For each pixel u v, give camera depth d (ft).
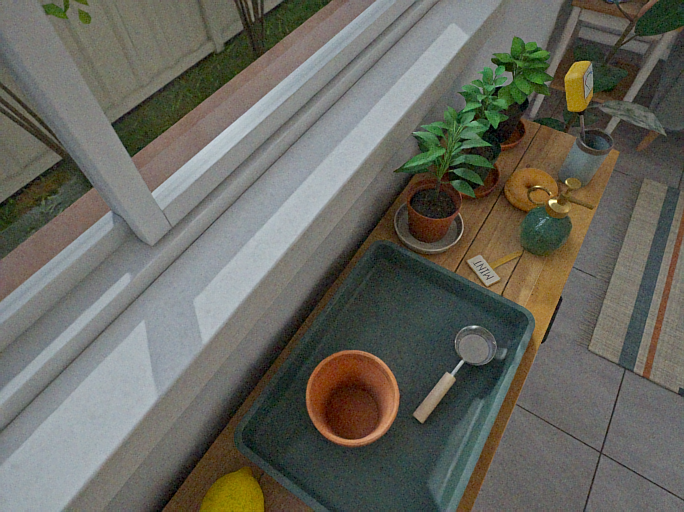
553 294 2.307
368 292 2.333
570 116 3.982
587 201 2.661
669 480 3.936
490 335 2.035
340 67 2.137
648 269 5.174
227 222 1.740
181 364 1.409
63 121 1.101
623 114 3.348
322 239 1.995
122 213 1.455
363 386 1.988
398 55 2.368
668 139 6.444
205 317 1.502
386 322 2.230
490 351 2.072
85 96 1.114
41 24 0.958
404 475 1.830
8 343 1.373
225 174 1.746
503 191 2.729
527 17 3.932
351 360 1.852
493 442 1.904
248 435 1.881
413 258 2.293
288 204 1.784
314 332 2.076
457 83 2.914
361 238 2.639
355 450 1.891
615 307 4.907
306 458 1.879
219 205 1.735
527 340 2.011
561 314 4.896
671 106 5.475
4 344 1.363
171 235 1.612
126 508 1.633
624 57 7.650
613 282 5.089
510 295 2.311
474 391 2.019
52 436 1.294
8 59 1.036
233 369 1.895
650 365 4.520
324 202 1.784
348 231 2.375
